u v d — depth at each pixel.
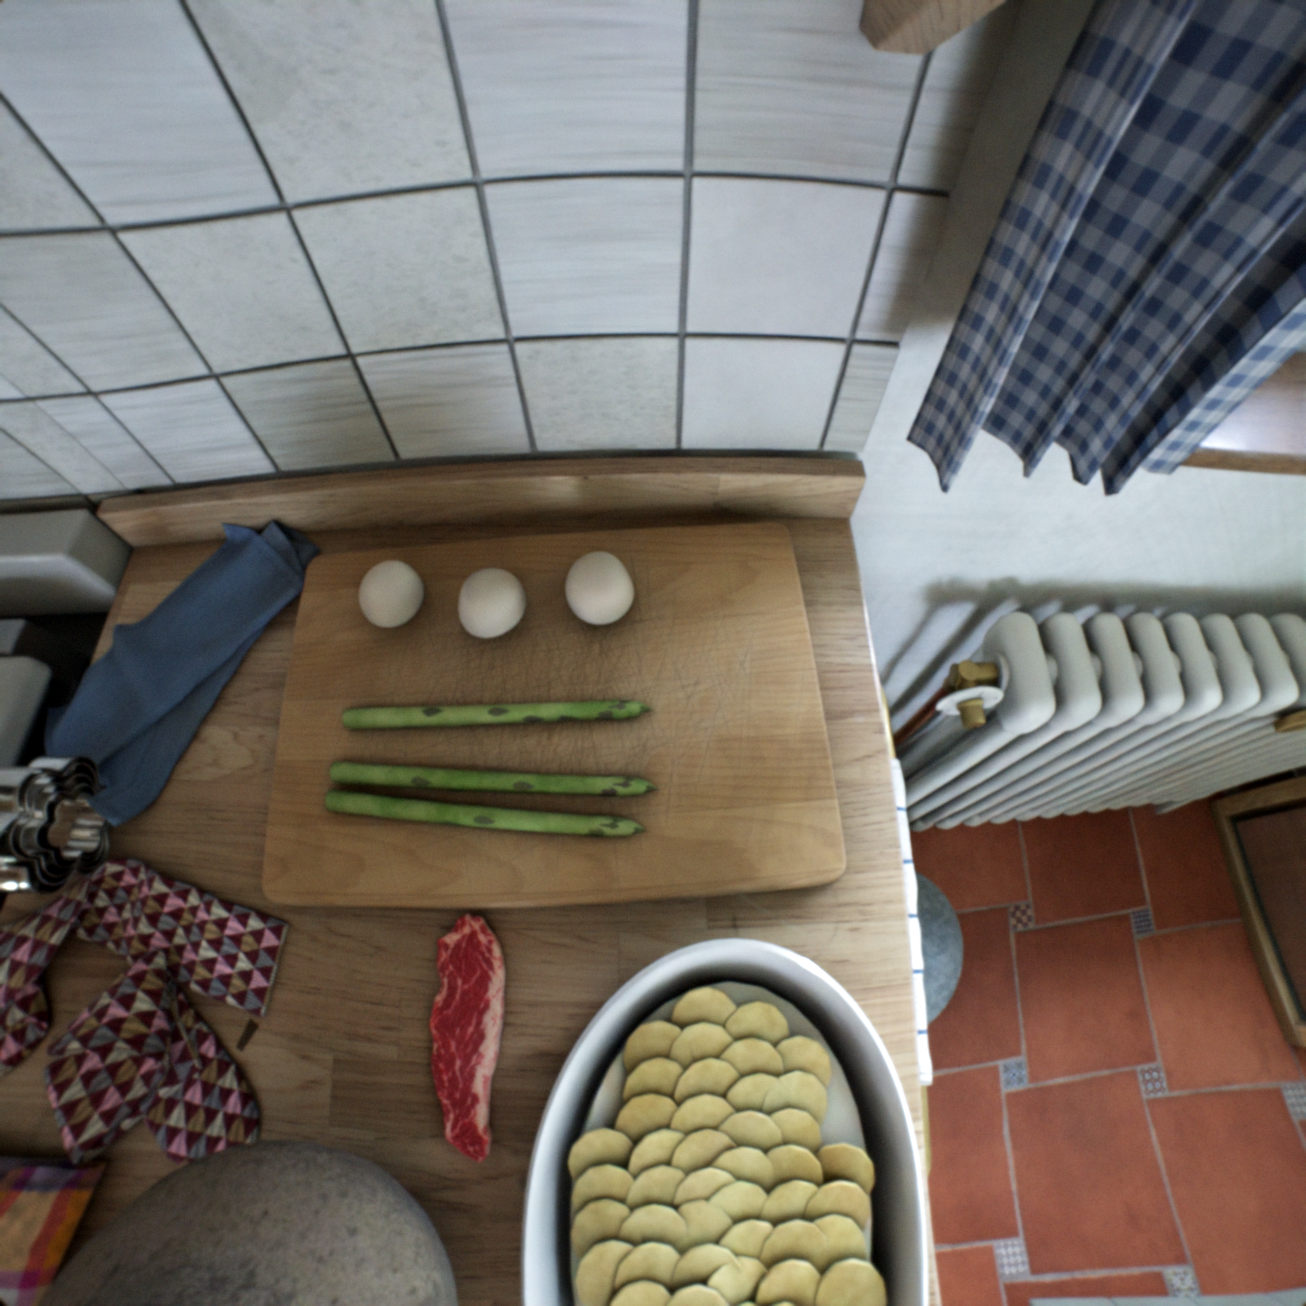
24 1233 0.267
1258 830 1.162
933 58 0.218
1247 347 0.217
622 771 0.388
